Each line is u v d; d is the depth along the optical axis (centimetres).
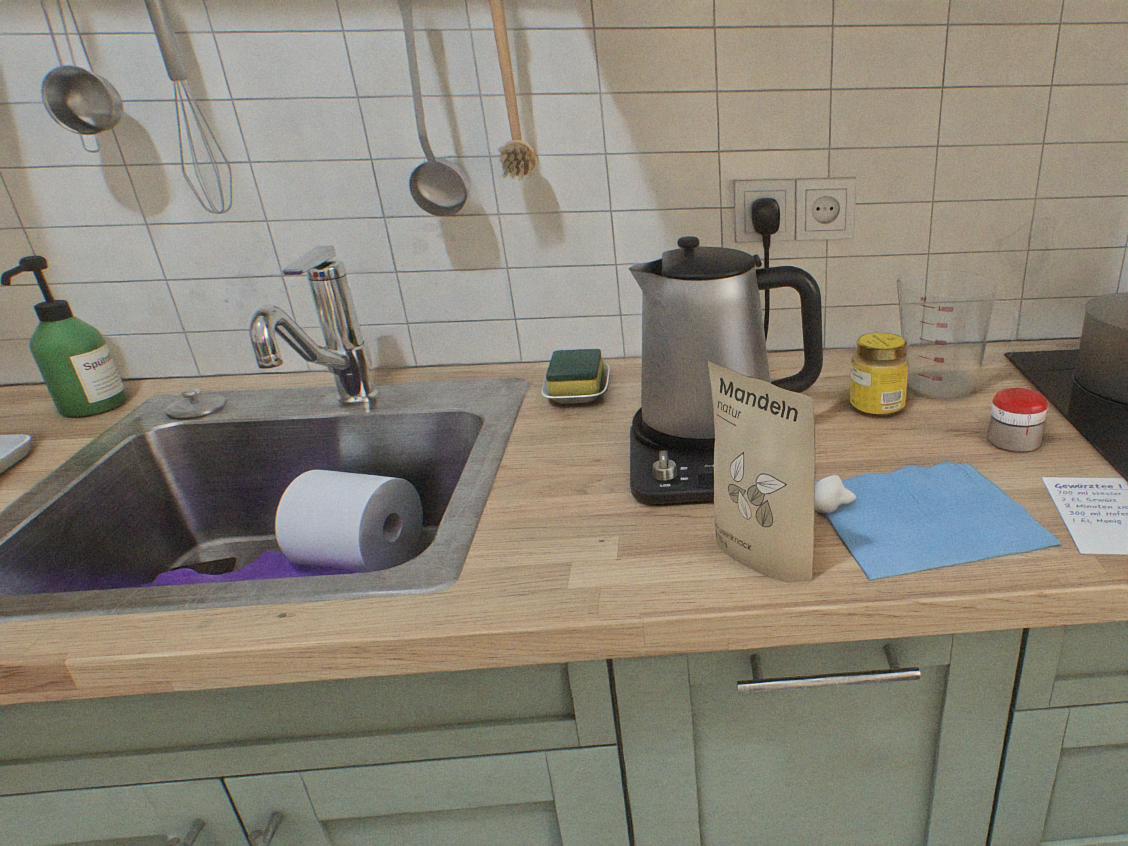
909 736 89.2
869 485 91.7
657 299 91.0
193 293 116.2
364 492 101.5
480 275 119.0
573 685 80.1
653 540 83.3
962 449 99.8
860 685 85.0
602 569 79.0
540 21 105.0
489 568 79.3
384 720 80.8
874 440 102.0
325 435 110.0
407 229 115.1
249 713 78.7
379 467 112.6
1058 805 97.0
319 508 101.0
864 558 80.0
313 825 85.3
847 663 82.4
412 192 107.5
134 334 118.0
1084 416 106.3
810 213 118.5
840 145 115.7
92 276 113.8
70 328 105.9
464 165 112.0
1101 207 123.6
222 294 116.6
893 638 81.5
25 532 86.7
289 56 104.0
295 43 103.4
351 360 109.0
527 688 80.8
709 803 90.9
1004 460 97.3
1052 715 88.8
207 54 103.0
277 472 111.4
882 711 87.0
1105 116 117.5
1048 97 115.5
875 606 74.2
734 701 84.3
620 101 110.3
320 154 109.6
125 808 81.7
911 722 88.2
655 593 75.8
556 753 84.1
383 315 120.3
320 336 120.8
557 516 87.3
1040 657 84.6
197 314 117.6
